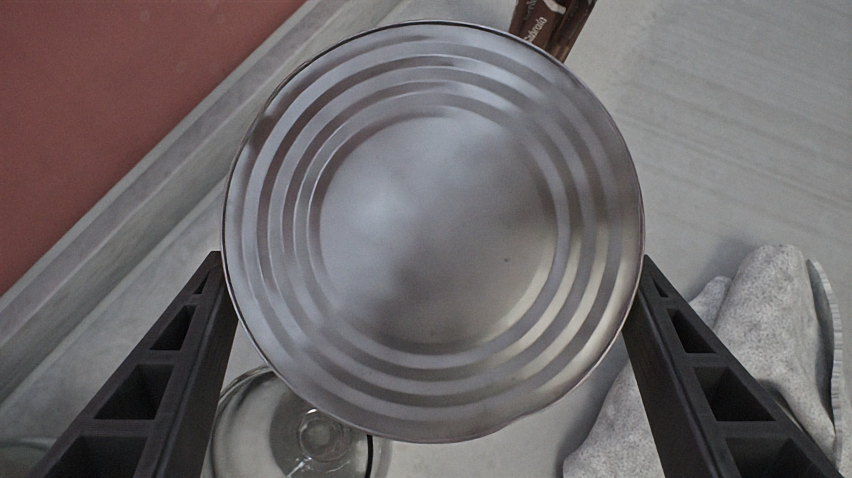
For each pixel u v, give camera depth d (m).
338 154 0.124
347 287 0.123
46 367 0.424
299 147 0.124
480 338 0.123
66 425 0.417
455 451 0.422
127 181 0.391
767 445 0.101
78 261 0.380
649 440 0.378
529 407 0.123
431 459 0.421
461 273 0.123
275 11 0.397
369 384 0.123
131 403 0.109
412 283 0.123
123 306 0.435
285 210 0.124
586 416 0.430
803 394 0.384
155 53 0.334
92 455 0.101
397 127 0.124
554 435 0.427
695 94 0.484
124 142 0.365
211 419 0.117
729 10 0.501
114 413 0.105
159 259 0.443
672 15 0.498
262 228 0.124
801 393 0.384
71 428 0.098
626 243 0.123
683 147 0.474
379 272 0.123
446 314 0.123
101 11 0.285
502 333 0.123
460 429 0.123
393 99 0.124
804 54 0.495
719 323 0.411
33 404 0.419
